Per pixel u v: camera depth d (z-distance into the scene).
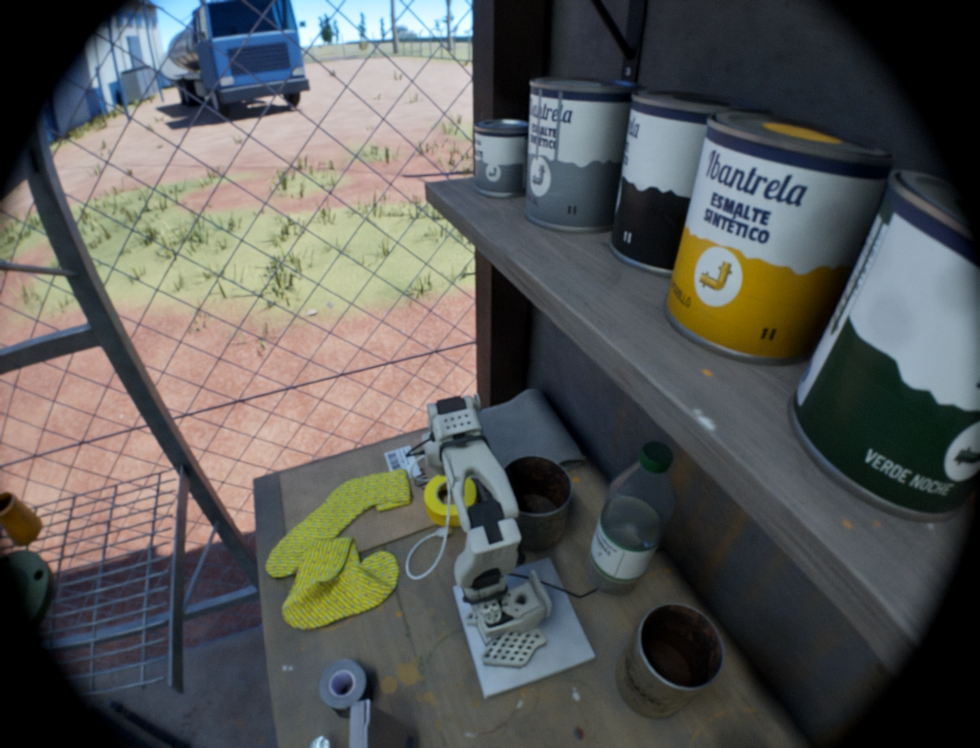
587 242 0.417
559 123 0.381
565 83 0.390
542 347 0.912
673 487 0.634
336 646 0.578
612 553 0.566
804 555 0.185
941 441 0.154
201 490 0.739
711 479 0.558
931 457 0.160
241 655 1.348
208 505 0.764
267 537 0.707
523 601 0.584
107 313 0.523
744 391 0.250
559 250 0.403
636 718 0.507
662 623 0.529
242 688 1.269
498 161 0.496
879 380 0.169
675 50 0.436
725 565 0.566
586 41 0.556
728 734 0.483
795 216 0.215
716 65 0.399
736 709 0.505
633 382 0.275
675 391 0.251
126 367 0.571
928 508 0.172
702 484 0.576
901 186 0.150
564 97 0.367
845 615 0.168
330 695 0.488
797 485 0.197
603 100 0.361
